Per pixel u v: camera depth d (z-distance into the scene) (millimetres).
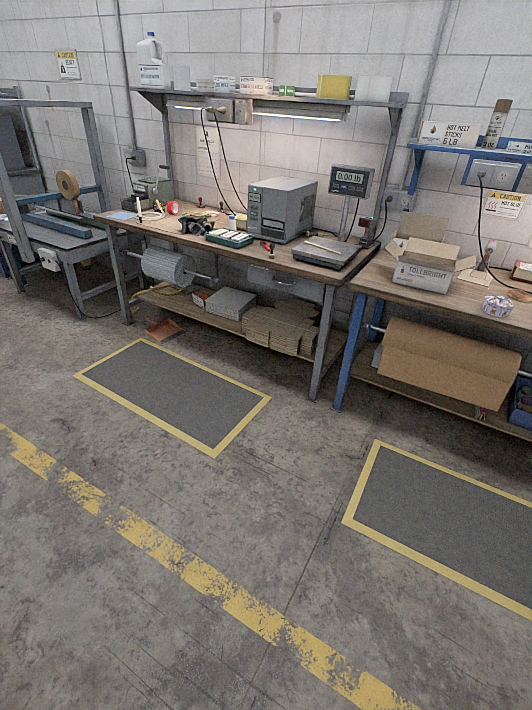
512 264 2081
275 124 2368
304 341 2415
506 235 2030
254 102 2122
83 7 2652
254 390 2421
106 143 3151
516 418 1981
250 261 2037
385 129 2078
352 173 1940
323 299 2001
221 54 2329
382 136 2101
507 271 2038
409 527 1681
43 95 3251
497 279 1857
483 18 1679
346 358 2085
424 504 1785
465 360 1749
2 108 3602
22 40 3075
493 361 1699
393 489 1845
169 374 2505
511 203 1947
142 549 1546
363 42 1940
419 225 2154
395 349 1913
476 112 1847
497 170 1620
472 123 1875
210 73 2421
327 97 1904
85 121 2991
